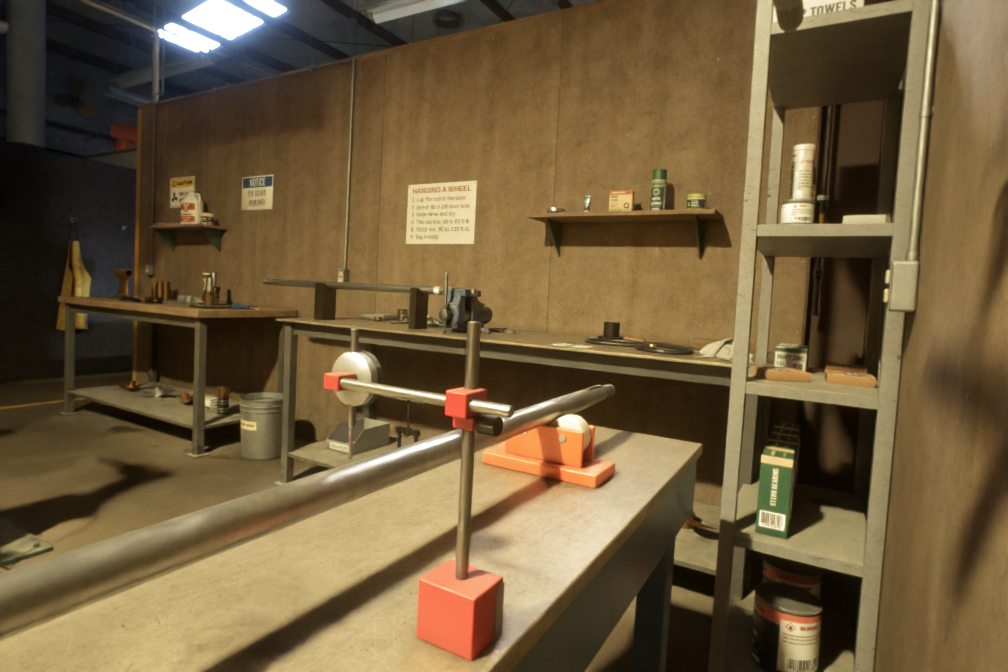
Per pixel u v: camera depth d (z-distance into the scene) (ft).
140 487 9.613
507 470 3.329
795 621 4.918
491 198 10.593
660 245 9.027
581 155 9.676
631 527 2.672
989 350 2.048
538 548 2.314
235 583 1.918
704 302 8.700
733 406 4.820
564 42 9.795
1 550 7.090
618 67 9.318
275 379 13.757
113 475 10.115
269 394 12.250
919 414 3.328
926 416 3.111
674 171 8.894
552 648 2.014
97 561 1.238
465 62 10.833
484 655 1.606
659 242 9.034
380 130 11.937
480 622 1.601
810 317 8.134
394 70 11.720
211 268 14.983
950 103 3.165
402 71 11.613
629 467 3.509
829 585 7.415
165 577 1.932
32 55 24.589
